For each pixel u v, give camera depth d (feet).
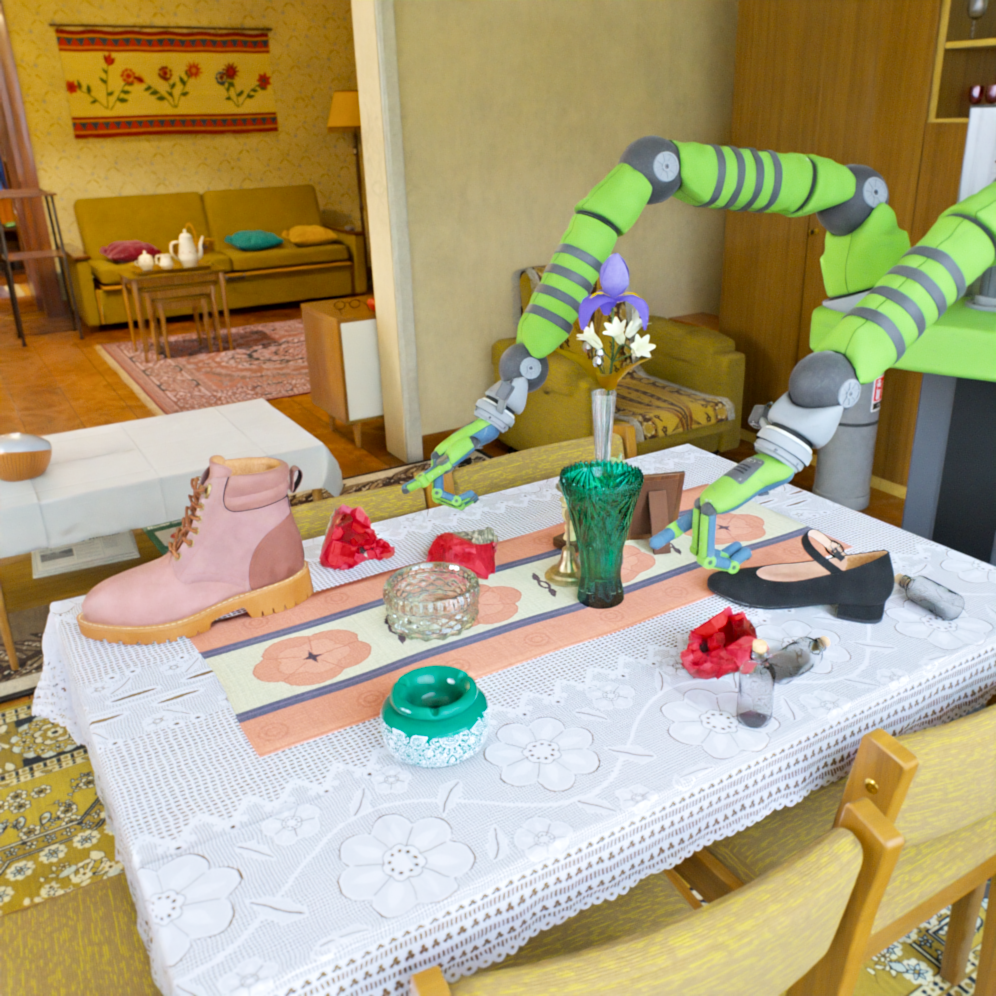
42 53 22.107
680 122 13.956
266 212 24.510
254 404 10.626
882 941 4.085
